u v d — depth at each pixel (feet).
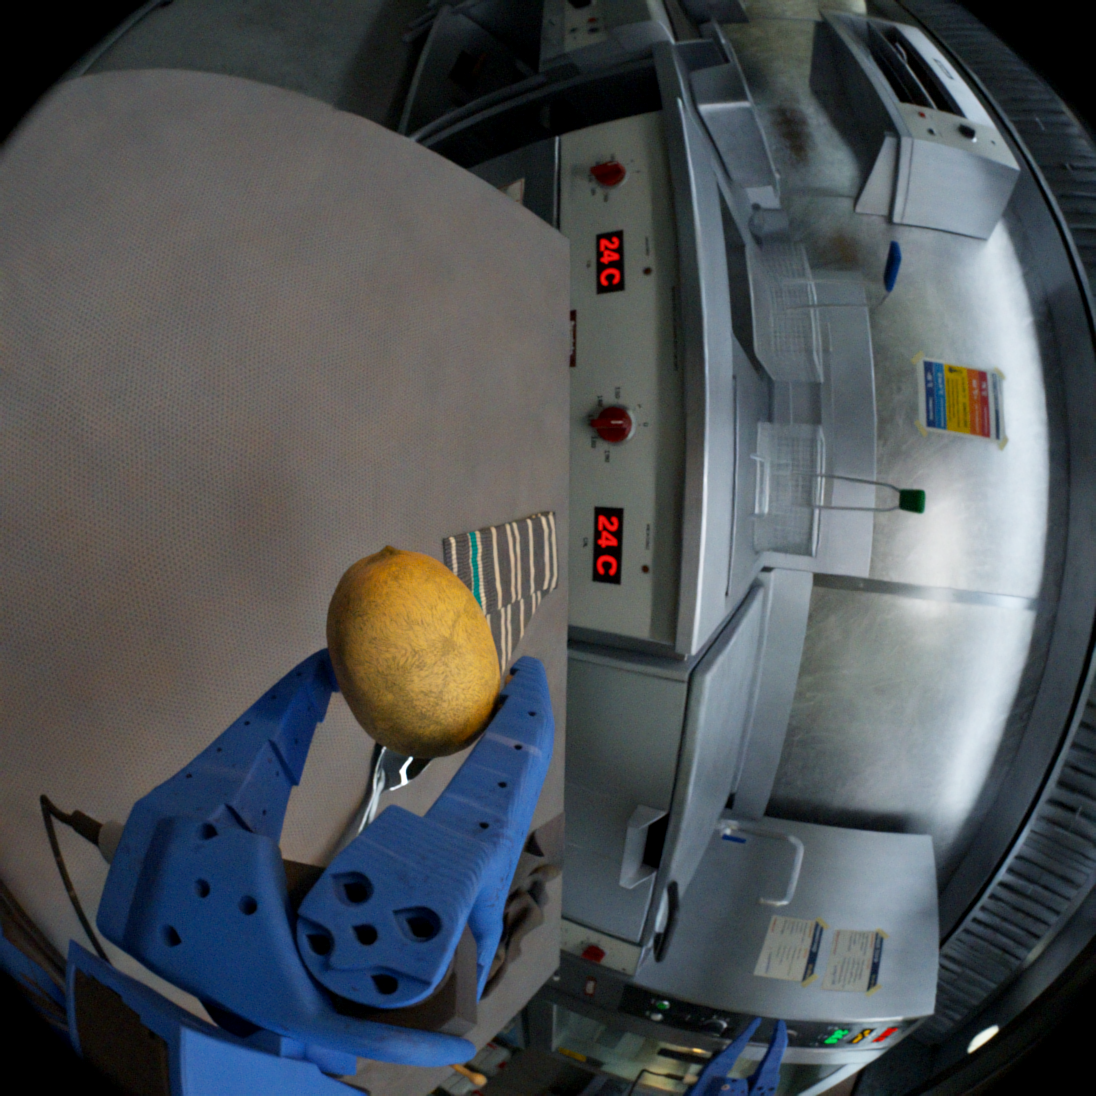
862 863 3.100
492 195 0.890
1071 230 1.019
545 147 1.852
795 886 2.820
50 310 0.232
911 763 3.452
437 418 0.875
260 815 0.236
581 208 1.842
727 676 2.360
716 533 1.909
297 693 0.314
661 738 2.063
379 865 0.164
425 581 0.309
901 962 1.766
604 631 2.102
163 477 0.448
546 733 0.307
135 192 0.269
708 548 1.798
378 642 0.282
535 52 3.288
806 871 3.213
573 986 2.619
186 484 0.480
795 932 2.520
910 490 1.863
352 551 0.742
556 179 1.869
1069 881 1.125
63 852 0.245
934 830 3.251
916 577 3.375
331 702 0.719
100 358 0.329
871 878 2.865
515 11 2.420
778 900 2.699
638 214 1.713
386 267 0.701
